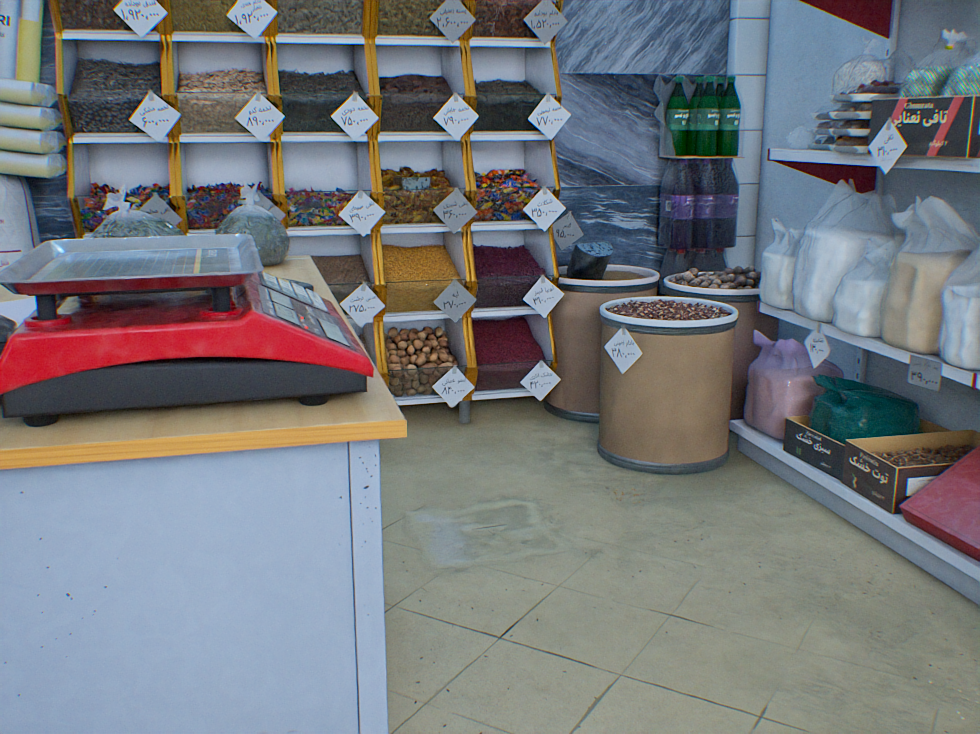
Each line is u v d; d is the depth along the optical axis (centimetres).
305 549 94.7
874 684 179.9
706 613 206.2
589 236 362.2
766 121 361.2
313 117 296.3
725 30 356.5
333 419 90.5
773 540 242.3
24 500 87.1
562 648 192.6
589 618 204.3
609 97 351.7
